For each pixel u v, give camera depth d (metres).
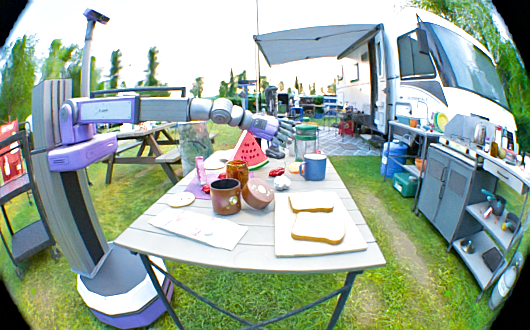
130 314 0.636
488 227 0.594
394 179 2.118
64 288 0.722
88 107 0.575
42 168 0.531
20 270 0.481
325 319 0.823
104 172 3.115
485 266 0.566
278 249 0.398
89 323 0.578
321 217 0.480
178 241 0.436
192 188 0.724
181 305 0.921
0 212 0.994
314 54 5.921
